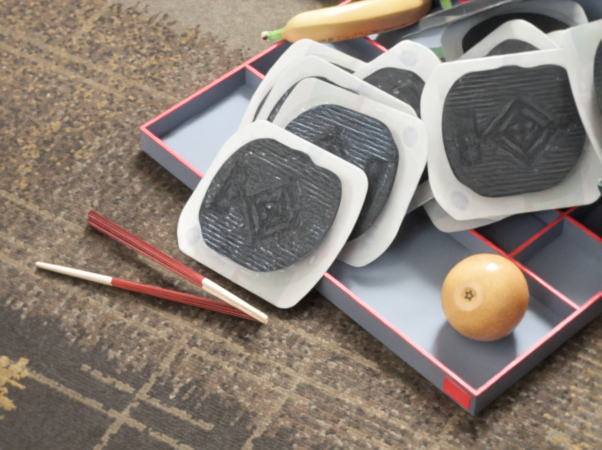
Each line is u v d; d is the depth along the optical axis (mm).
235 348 1555
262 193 1612
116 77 1800
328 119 1623
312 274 1579
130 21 1862
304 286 1578
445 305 1532
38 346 1555
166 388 1524
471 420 1503
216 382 1529
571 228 1629
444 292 1533
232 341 1561
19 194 1684
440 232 1646
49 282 1607
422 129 1593
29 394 1518
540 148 1576
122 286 1594
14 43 1836
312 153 1620
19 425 1495
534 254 1626
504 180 1573
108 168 1709
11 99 1776
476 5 1659
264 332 1568
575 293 1595
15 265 1621
